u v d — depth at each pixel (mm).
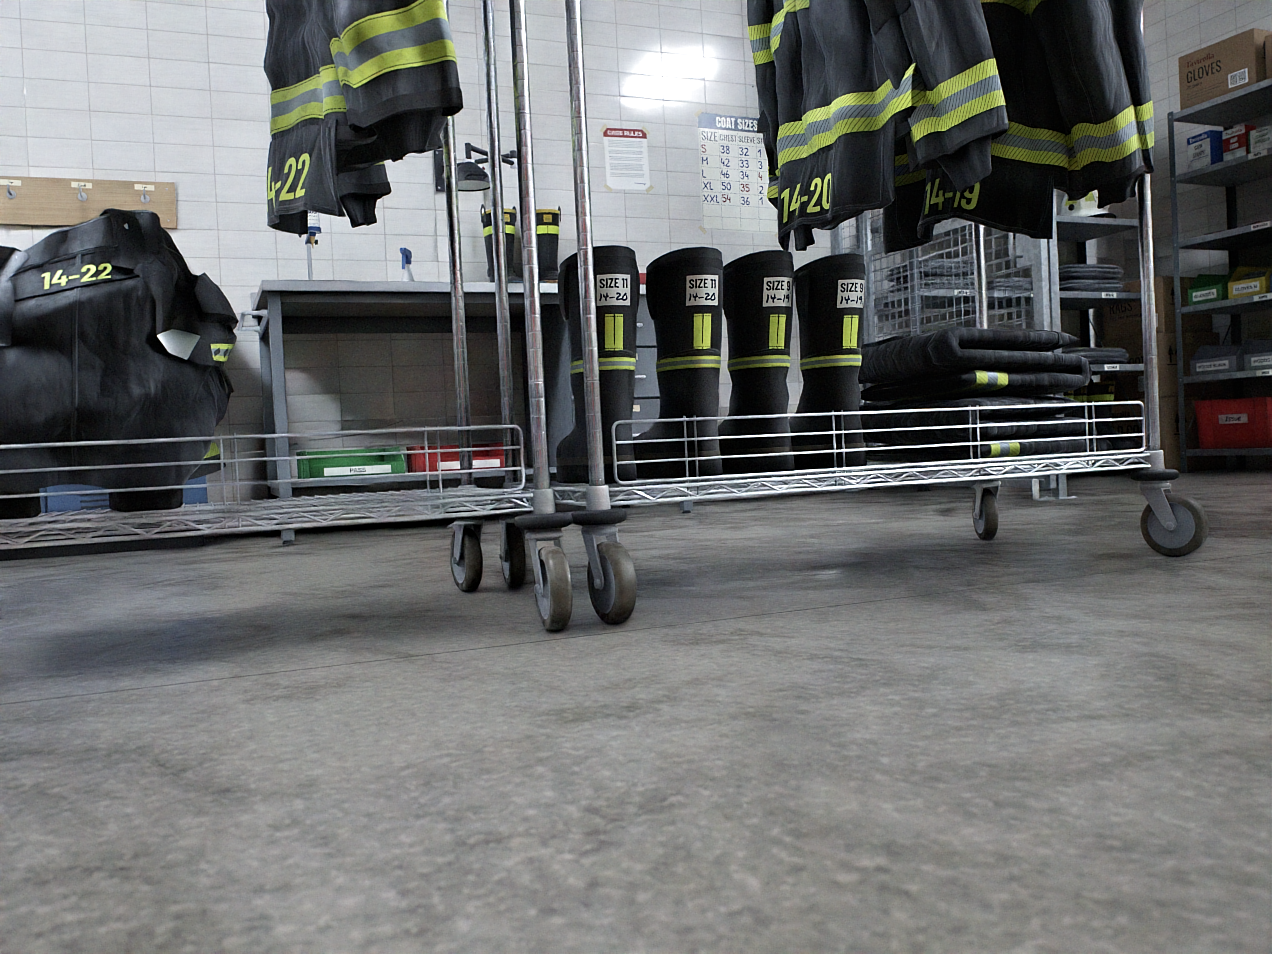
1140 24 1992
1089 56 1969
